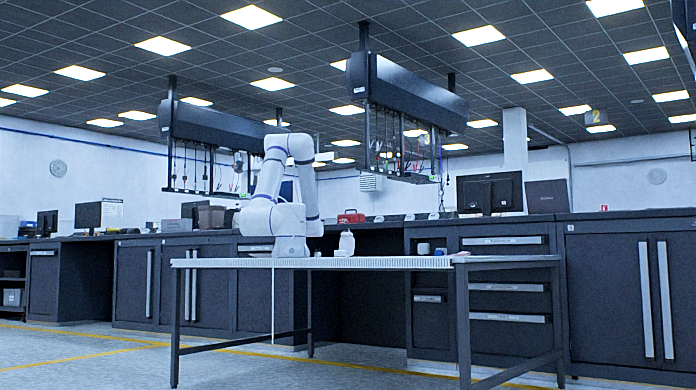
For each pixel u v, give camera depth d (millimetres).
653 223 3286
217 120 10664
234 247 5137
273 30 8206
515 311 3698
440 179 9102
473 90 11280
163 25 8004
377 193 20257
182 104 10034
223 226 5843
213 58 9337
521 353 3655
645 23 8111
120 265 6071
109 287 7182
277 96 11568
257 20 7838
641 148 15647
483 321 3810
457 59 9490
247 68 9842
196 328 5331
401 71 8215
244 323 5013
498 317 3713
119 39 8505
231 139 10992
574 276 3513
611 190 15984
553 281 3416
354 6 7444
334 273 5186
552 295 3565
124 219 10346
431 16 7778
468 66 9847
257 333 4905
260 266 3038
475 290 3858
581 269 3493
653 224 3286
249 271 5029
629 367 3308
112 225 10157
